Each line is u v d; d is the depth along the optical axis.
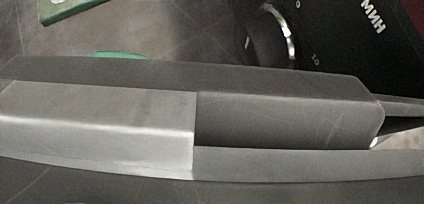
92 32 0.193
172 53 0.187
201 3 0.200
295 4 0.101
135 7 0.199
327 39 0.089
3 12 0.201
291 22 0.108
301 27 0.104
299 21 0.103
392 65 0.061
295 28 0.108
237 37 0.131
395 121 0.066
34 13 0.199
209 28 0.193
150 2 0.200
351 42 0.076
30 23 0.196
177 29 0.193
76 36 0.192
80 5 0.189
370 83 0.073
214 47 0.189
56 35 0.192
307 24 0.098
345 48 0.080
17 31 0.194
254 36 0.112
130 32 0.192
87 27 0.194
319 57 0.099
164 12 0.197
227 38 0.191
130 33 0.192
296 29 0.108
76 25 0.195
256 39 0.111
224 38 0.191
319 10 0.087
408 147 0.168
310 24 0.096
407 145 0.168
